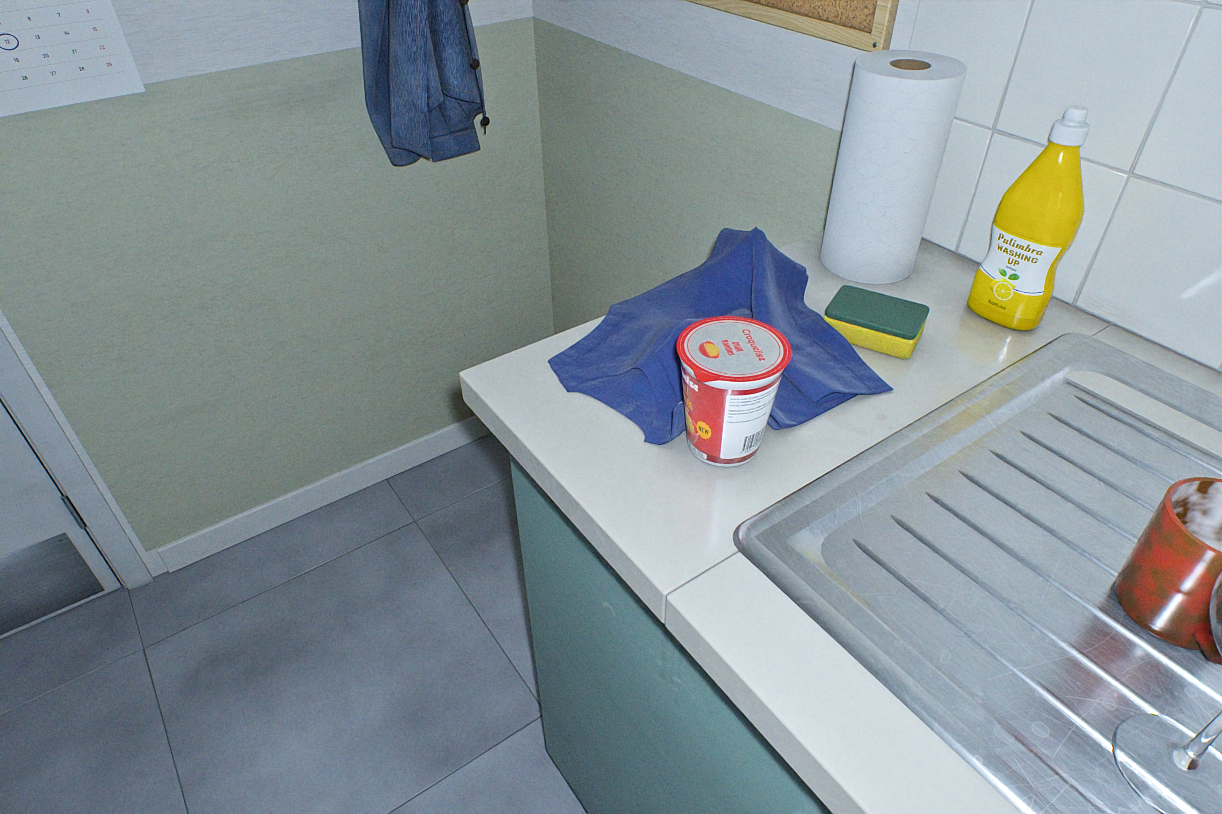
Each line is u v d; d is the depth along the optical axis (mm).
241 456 1701
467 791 1359
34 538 1532
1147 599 531
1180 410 724
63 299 1340
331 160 1481
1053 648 536
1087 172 802
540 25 1553
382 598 1681
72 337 1379
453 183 1655
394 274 1686
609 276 1700
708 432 647
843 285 846
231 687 1520
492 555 1770
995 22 821
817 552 602
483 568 1741
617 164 1512
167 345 1483
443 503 1897
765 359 616
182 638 1609
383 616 1644
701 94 1242
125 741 1436
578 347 812
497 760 1401
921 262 948
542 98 1652
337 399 1768
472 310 1858
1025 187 761
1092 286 841
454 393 1961
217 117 1331
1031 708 502
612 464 678
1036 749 478
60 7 1137
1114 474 666
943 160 931
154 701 1498
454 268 1767
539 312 1984
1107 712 499
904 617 557
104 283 1364
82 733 1449
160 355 1486
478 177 1682
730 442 648
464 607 1659
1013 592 572
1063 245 762
